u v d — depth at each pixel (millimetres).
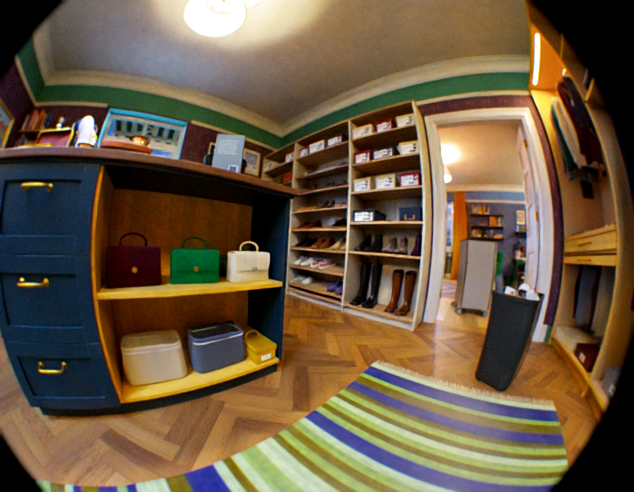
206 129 2428
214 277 737
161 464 286
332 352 1163
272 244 939
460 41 762
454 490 174
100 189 379
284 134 3303
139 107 1679
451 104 1325
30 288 211
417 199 1731
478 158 2860
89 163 323
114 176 464
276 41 1348
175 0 555
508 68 646
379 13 826
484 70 887
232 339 797
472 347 1027
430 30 814
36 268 228
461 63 1021
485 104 1044
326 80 1969
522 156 1081
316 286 2413
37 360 191
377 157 1708
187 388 586
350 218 1965
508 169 2697
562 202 609
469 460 255
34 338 198
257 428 542
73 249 321
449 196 4897
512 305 561
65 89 757
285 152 2892
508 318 573
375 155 1722
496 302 653
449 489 186
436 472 270
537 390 361
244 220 1057
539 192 823
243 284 771
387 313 1685
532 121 684
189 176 560
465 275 1753
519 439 199
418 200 1722
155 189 680
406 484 266
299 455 432
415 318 1443
